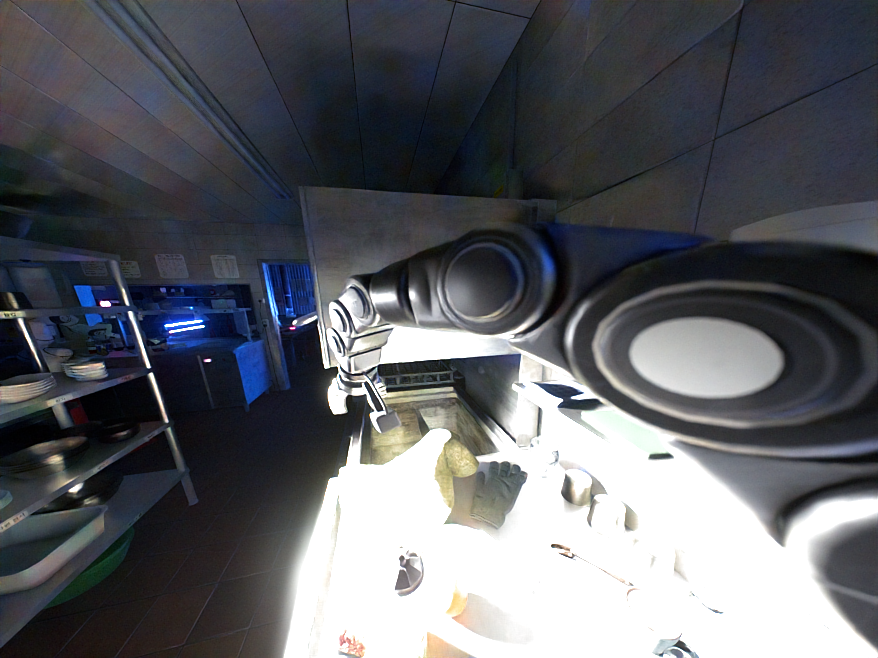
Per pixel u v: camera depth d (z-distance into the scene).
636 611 0.408
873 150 0.272
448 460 0.684
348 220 0.588
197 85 0.972
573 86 0.644
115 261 1.152
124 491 1.287
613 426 0.472
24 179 1.728
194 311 2.610
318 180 1.822
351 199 0.579
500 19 0.778
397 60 0.907
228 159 1.527
